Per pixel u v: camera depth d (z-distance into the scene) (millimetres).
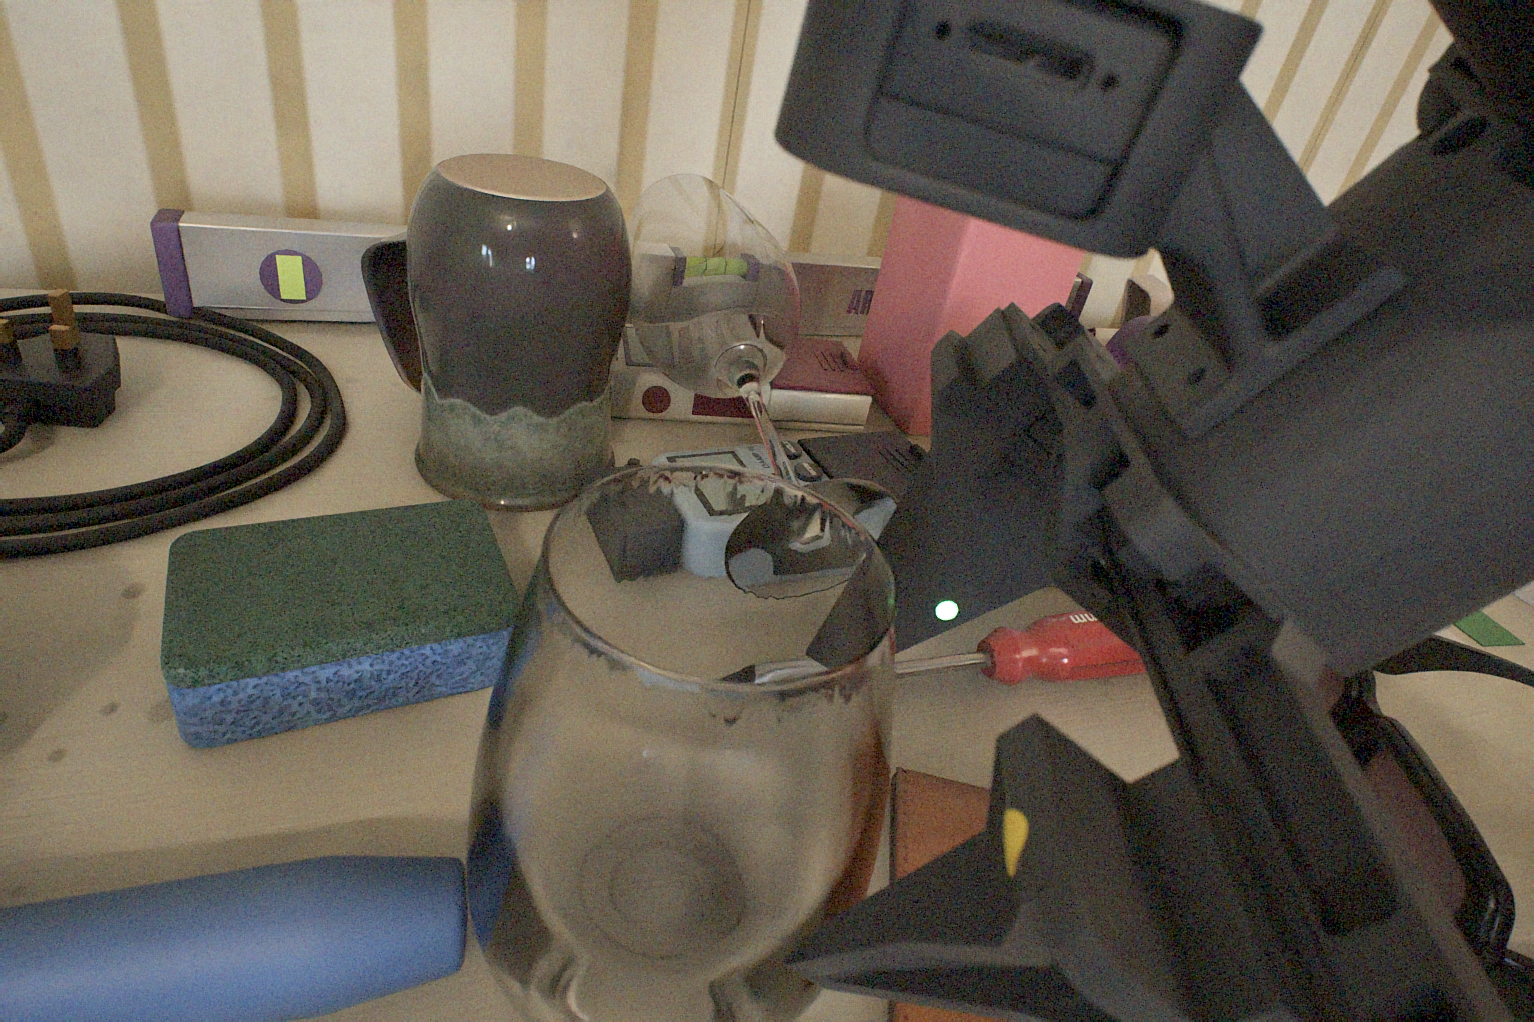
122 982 162
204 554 258
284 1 447
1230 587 131
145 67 444
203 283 439
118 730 239
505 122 513
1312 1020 79
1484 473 99
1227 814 98
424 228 306
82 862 207
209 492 329
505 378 325
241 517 324
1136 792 104
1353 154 739
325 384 405
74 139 451
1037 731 98
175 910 171
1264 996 79
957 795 258
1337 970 83
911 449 398
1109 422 124
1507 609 427
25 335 405
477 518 296
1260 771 106
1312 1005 81
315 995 173
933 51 87
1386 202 108
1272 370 108
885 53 86
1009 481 190
